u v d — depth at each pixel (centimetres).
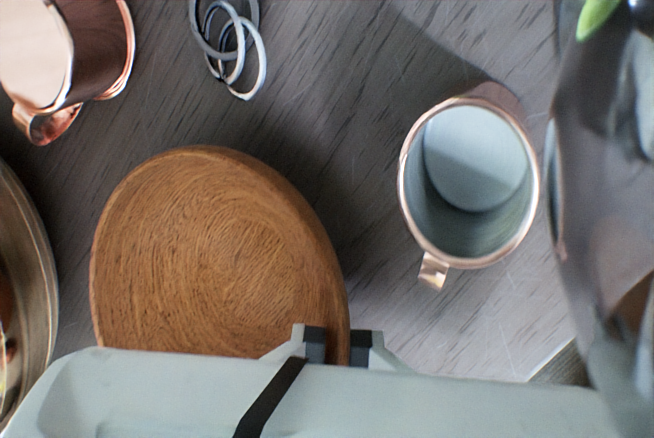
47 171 33.9
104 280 28.3
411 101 26.5
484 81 24.8
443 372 29.4
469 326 28.3
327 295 27.8
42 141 30.4
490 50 25.0
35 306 30.4
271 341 30.7
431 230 24.1
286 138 28.8
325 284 27.7
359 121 27.5
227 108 29.4
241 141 29.6
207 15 28.1
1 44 27.1
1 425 31.0
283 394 19.3
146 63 30.2
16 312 29.3
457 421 20.1
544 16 24.0
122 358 22.2
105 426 19.3
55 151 33.4
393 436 19.3
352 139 27.8
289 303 30.1
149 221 28.9
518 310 27.4
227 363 22.3
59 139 33.1
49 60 26.5
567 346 110.0
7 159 34.6
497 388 21.8
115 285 28.9
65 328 36.5
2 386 29.4
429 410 20.5
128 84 30.8
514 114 22.8
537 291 26.9
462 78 25.6
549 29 24.1
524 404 21.1
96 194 33.2
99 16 27.9
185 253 30.5
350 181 28.4
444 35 25.4
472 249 23.5
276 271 29.9
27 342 30.1
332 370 22.2
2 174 30.6
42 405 18.7
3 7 26.6
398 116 26.9
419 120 22.1
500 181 26.1
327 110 27.8
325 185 28.8
